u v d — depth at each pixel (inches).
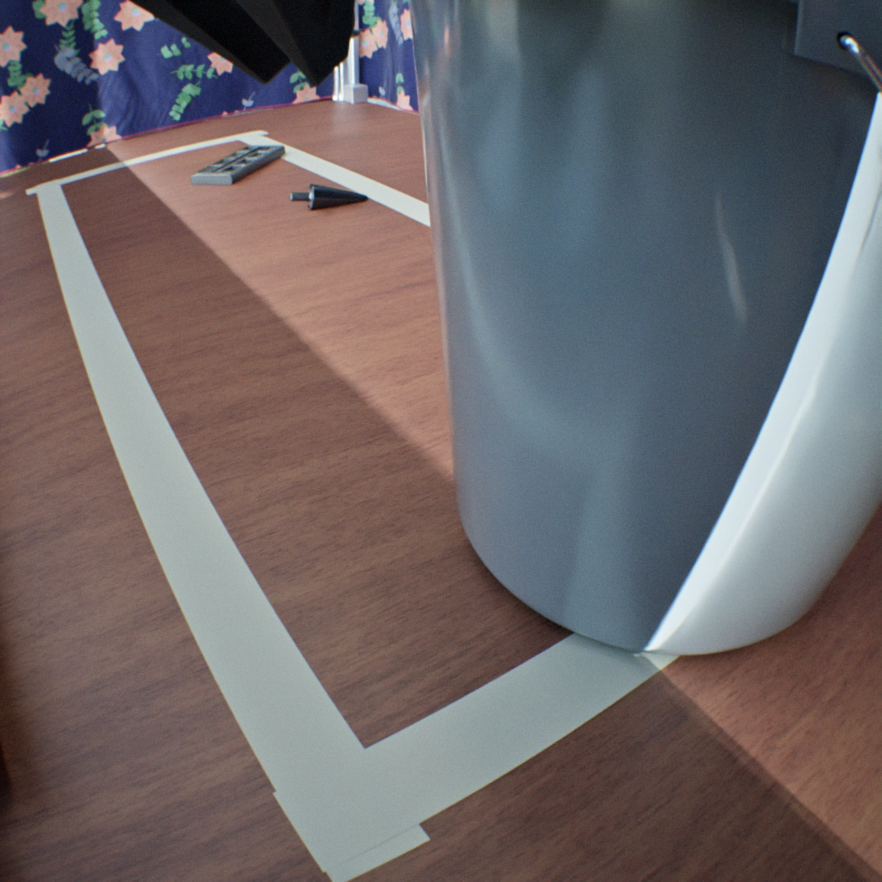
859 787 9.05
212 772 9.71
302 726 10.50
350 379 18.53
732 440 8.02
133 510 14.40
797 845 8.42
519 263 8.20
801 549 9.35
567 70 6.25
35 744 9.67
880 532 13.86
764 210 6.13
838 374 7.18
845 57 4.28
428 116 8.76
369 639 11.97
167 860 8.40
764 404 7.58
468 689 11.16
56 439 16.39
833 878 7.83
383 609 12.51
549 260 7.82
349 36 4.93
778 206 6.05
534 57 6.41
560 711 10.77
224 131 44.74
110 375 18.79
